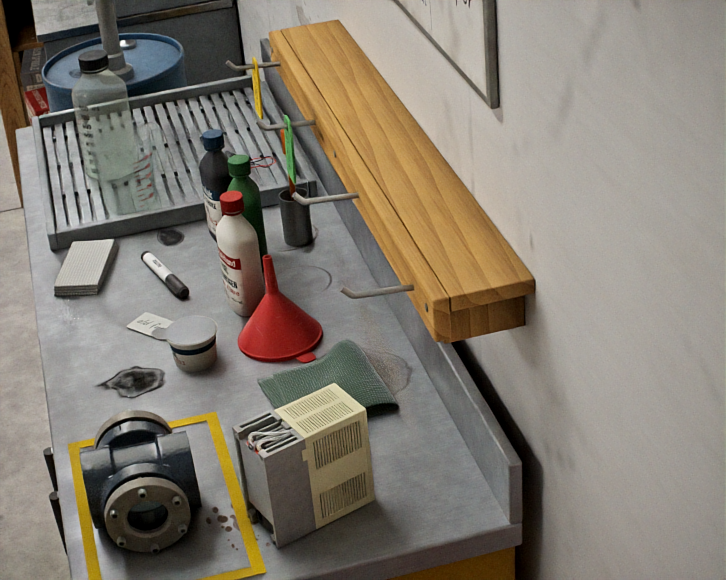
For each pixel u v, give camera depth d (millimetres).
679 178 972
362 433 1479
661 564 1158
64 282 1966
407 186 1535
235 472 1598
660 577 1166
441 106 1557
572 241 1223
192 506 1512
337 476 1485
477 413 1522
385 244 1490
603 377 1214
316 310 1882
